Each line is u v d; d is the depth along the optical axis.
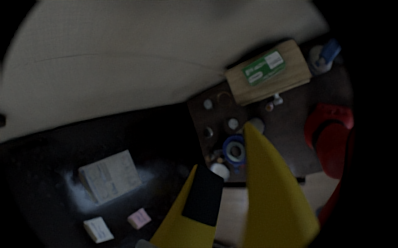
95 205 0.314
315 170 0.225
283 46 0.182
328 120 0.139
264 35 0.181
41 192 0.195
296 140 0.294
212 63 0.296
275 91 0.237
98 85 0.216
